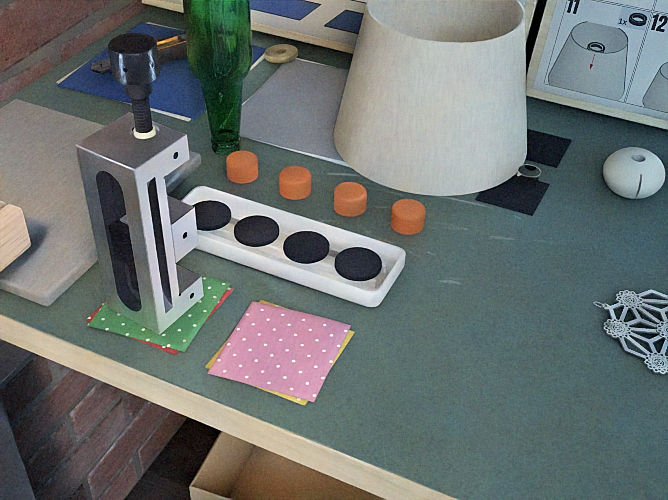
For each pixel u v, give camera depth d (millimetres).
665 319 639
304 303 650
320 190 759
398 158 743
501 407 577
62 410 1160
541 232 720
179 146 559
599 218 736
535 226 726
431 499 534
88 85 888
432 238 711
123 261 598
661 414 575
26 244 549
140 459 1410
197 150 803
